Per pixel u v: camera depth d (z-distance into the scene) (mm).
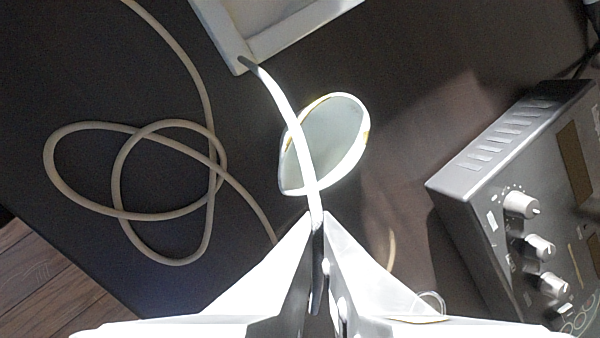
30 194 191
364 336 65
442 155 297
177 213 218
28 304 885
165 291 231
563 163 279
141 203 214
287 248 96
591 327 454
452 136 297
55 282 898
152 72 202
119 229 212
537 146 263
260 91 227
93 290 937
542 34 313
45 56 181
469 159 279
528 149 260
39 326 905
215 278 242
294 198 253
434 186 277
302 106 240
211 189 220
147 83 202
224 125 223
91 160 199
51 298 902
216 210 233
